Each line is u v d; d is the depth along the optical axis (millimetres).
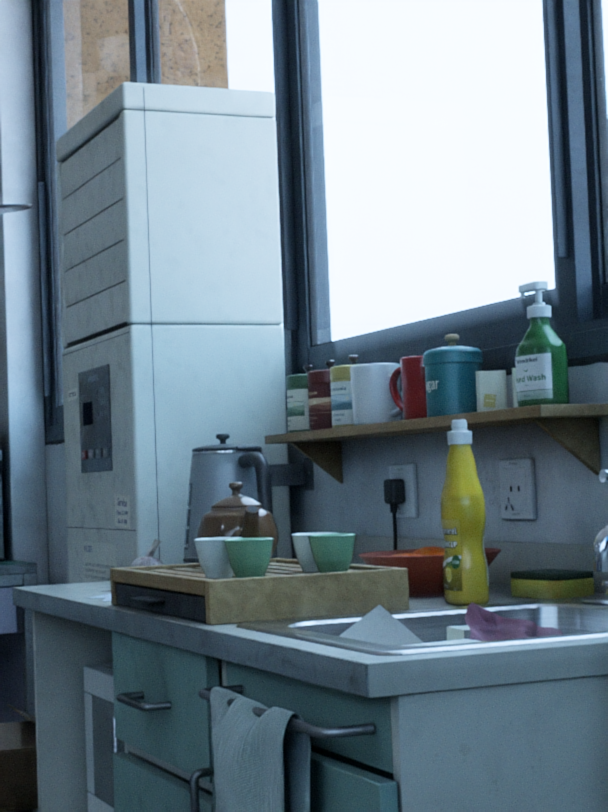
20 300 4794
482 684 1385
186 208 2874
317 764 1470
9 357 4771
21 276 4800
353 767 1429
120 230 2878
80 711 2621
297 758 1465
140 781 1994
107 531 2976
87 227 3086
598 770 1431
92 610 2150
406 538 2528
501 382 2158
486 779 1386
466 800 1377
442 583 2045
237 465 2587
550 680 1417
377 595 1839
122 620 2017
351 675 1370
